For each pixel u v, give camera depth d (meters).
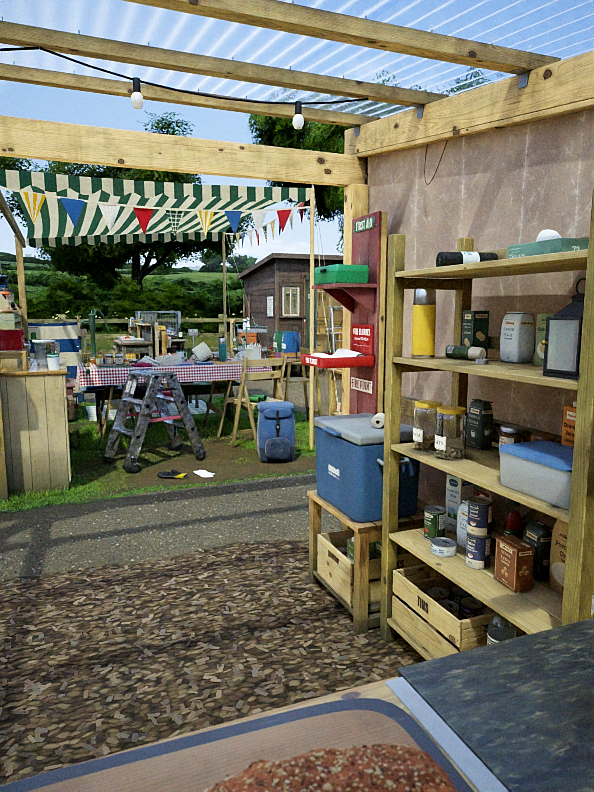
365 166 2.971
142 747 0.494
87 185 4.004
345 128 23.919
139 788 0.431
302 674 2.046
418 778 0.322
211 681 2.009
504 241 2.084
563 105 1.757
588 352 1.304
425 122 2.398
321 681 2.005
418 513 2.388
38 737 1.751
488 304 2.177
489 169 2.139
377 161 2.867
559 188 1.848
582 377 1.322
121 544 3.180
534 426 1.997
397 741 0.476
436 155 2.428
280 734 0.484
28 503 3.861
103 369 5.271
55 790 0.430
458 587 2.229
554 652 0.625
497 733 0.506
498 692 0.560
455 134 2.225
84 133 2.474
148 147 2.575
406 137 2.531
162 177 21.558
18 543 3.200
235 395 8.602
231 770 0.447
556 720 0.523
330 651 2.182
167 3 1.466
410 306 2.659
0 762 1.660
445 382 2.451
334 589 2.499
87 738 1.747
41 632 2.318
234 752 0.465
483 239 2.185
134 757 0.461
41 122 2.410
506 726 0.515
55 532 3.355
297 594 2.617
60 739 1.744
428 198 2.491
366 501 2.265
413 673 0.588
